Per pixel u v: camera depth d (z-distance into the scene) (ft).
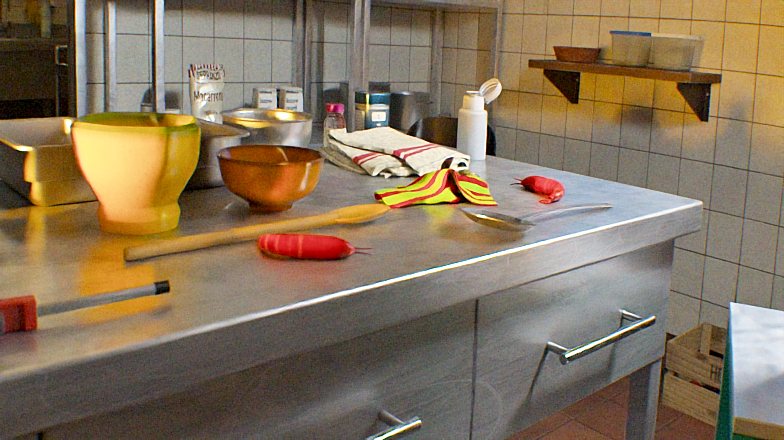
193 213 3.129
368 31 10.562
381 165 4.126
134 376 1.863
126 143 2.636
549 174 4.522
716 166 10.125
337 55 12.224
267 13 11.218
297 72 11.568
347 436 2.530
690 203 3.919
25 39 20.487
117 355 1.826
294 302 2.193
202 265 2.473
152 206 2.788
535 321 3.214
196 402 2.108
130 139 2.636
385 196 3.484
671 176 10.643
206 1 10.516
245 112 4.456
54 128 3.758
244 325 2.069
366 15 10.500
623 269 3.680
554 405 3.403
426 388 2.779
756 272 9.788
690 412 9.243
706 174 10.242
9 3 19.340
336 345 2.443
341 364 2.469
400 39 13.136
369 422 2.594
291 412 2.349
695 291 10.479
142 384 1.881
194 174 3.505
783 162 9.411
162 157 2.692
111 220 2.764
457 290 2.679
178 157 2.750
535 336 3.228
